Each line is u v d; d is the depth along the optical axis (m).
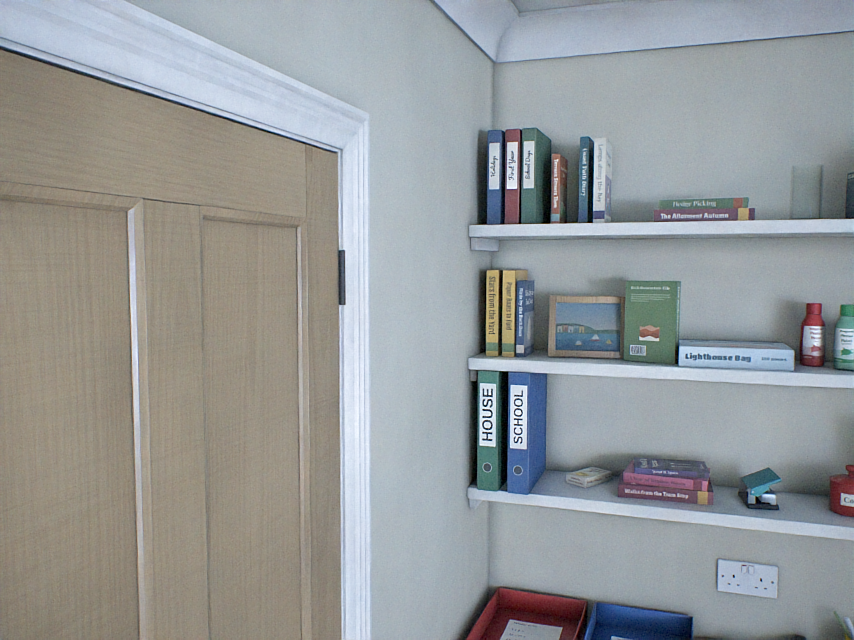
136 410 0.799
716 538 1.982
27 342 0.671
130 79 0.763
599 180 1.841
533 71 2.053
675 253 1.964
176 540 0.858
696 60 1.914
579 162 1.848
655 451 2.018
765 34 1.847
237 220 0.965
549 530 2.131
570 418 2.088
